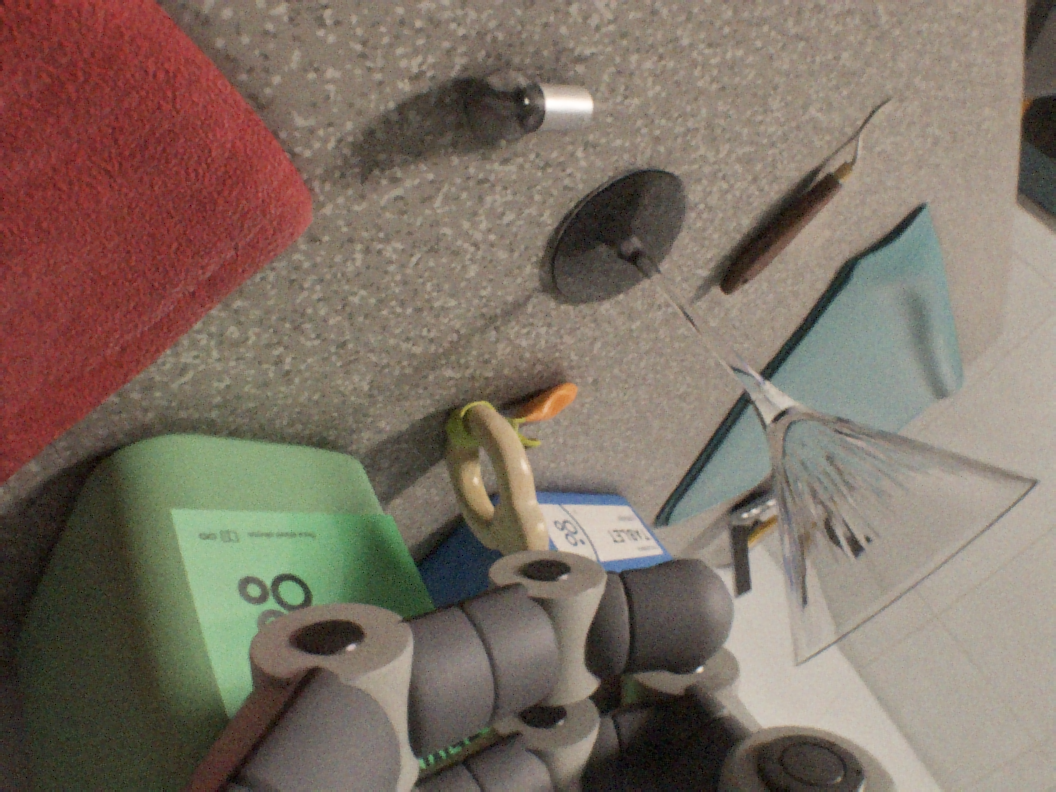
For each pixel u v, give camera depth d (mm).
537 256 275
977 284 664
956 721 1100
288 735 66
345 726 71
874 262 442
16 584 256
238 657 184
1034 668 1037
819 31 251
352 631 89
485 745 113
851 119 311
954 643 1129
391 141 198
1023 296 1140
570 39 201
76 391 187
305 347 246
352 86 178
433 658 90
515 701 98
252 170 169
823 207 336
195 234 174
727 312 402
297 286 222
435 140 206
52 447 215
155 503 209
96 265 165
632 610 110
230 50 153
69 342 177
